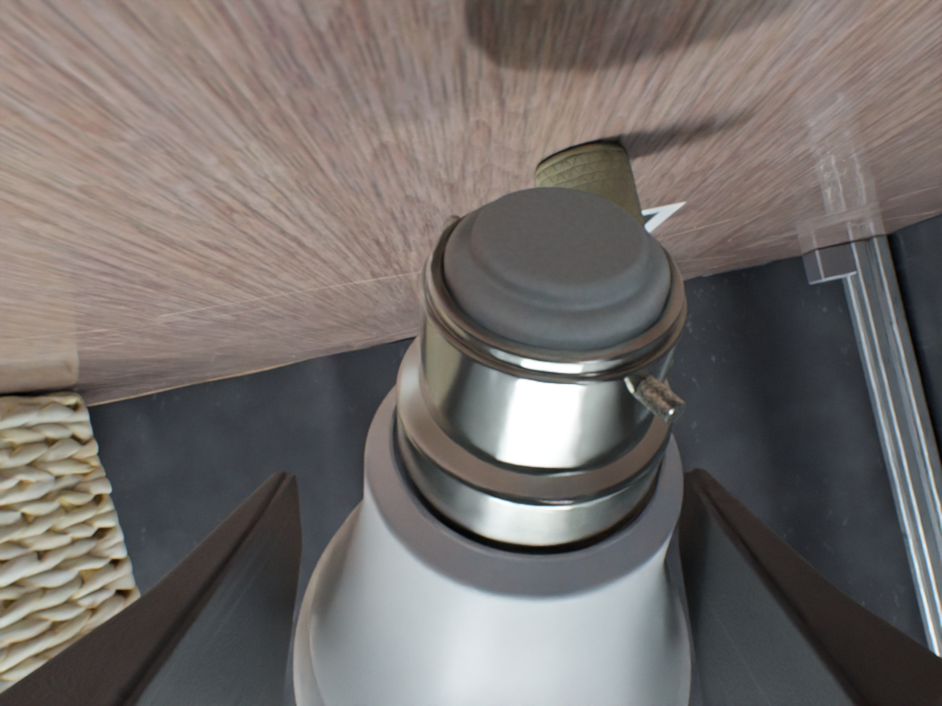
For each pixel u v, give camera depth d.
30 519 0.408
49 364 0.346
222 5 0.089
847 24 0.136
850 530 0.615
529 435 0.054
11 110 0.104
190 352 0.410
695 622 0.088
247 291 0.270
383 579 0.073
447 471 0.059
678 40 0.128
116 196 0.146
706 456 0.619
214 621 0.068
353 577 0.082
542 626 0.065
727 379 0.615
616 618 0.069
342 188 0.171
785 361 0.623
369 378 0.628
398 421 0.065
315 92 0.118
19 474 0.401
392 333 0.546
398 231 0.226
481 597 0.062
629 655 0.077
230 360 0.496
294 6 0.093
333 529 0.610
